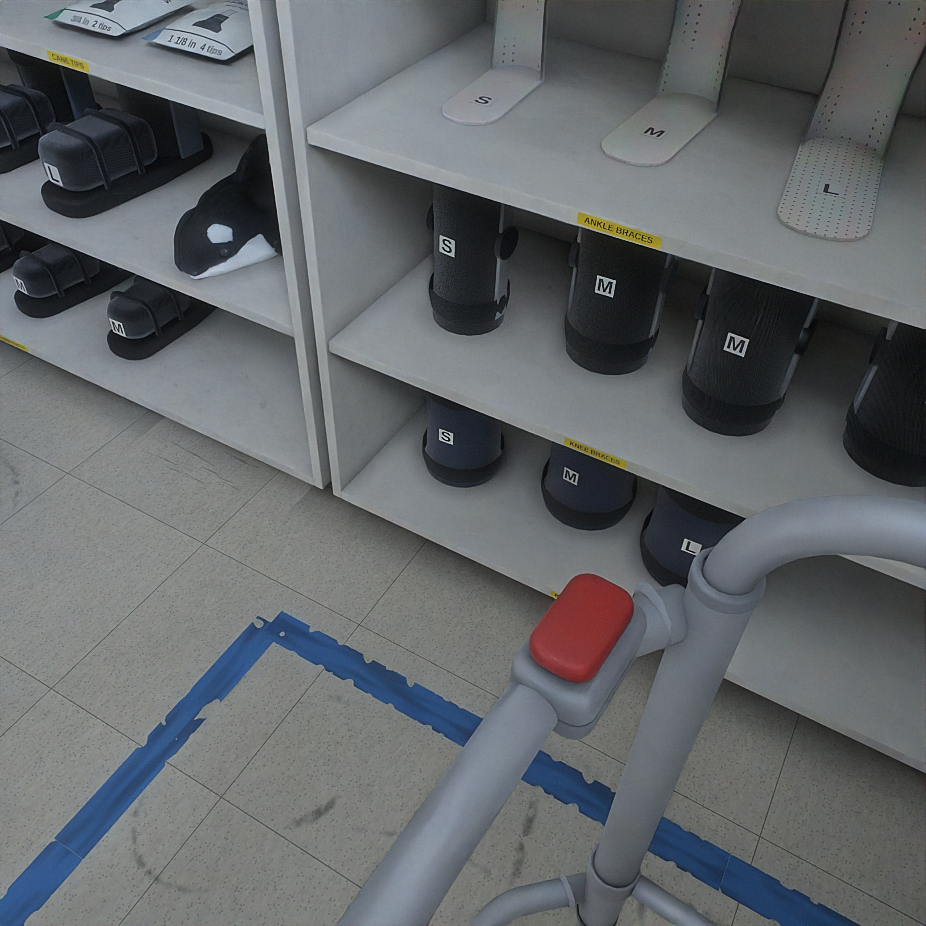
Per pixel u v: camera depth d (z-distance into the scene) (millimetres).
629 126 992
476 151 946
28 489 1479
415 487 1400
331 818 1096
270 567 1374
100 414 1618
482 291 1156
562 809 1112
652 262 1034
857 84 939
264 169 1329
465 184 912
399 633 1293
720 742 1184
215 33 1087
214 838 1075
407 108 1020
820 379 1154
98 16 1128
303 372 1247
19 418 1604
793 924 1025
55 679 1225
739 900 1041
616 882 578
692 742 451
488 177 905
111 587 1339
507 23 1074
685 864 1068
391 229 1223
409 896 296
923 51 872
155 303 1587
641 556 1311
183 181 1489
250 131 1593
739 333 973
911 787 1149
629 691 1235
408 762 1151
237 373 1592
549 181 902
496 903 622
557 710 351
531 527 1346
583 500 1302
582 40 1184
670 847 1082
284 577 1361
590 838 1088
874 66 922
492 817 325
